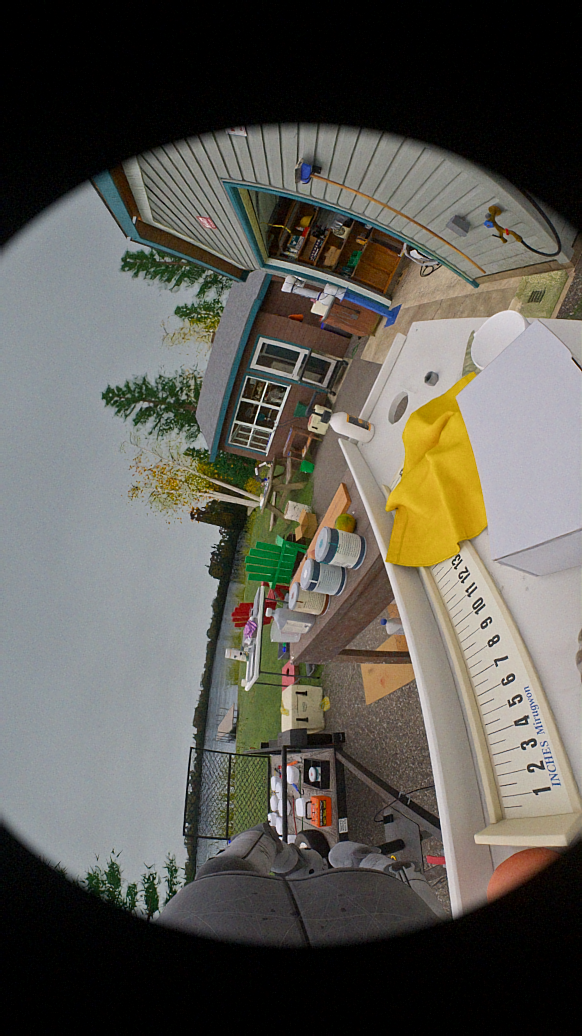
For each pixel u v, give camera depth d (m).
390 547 0.425
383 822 0.569
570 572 0.158
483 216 0.463
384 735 1.391
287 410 6.223
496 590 0.243
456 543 0.303
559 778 0.083
